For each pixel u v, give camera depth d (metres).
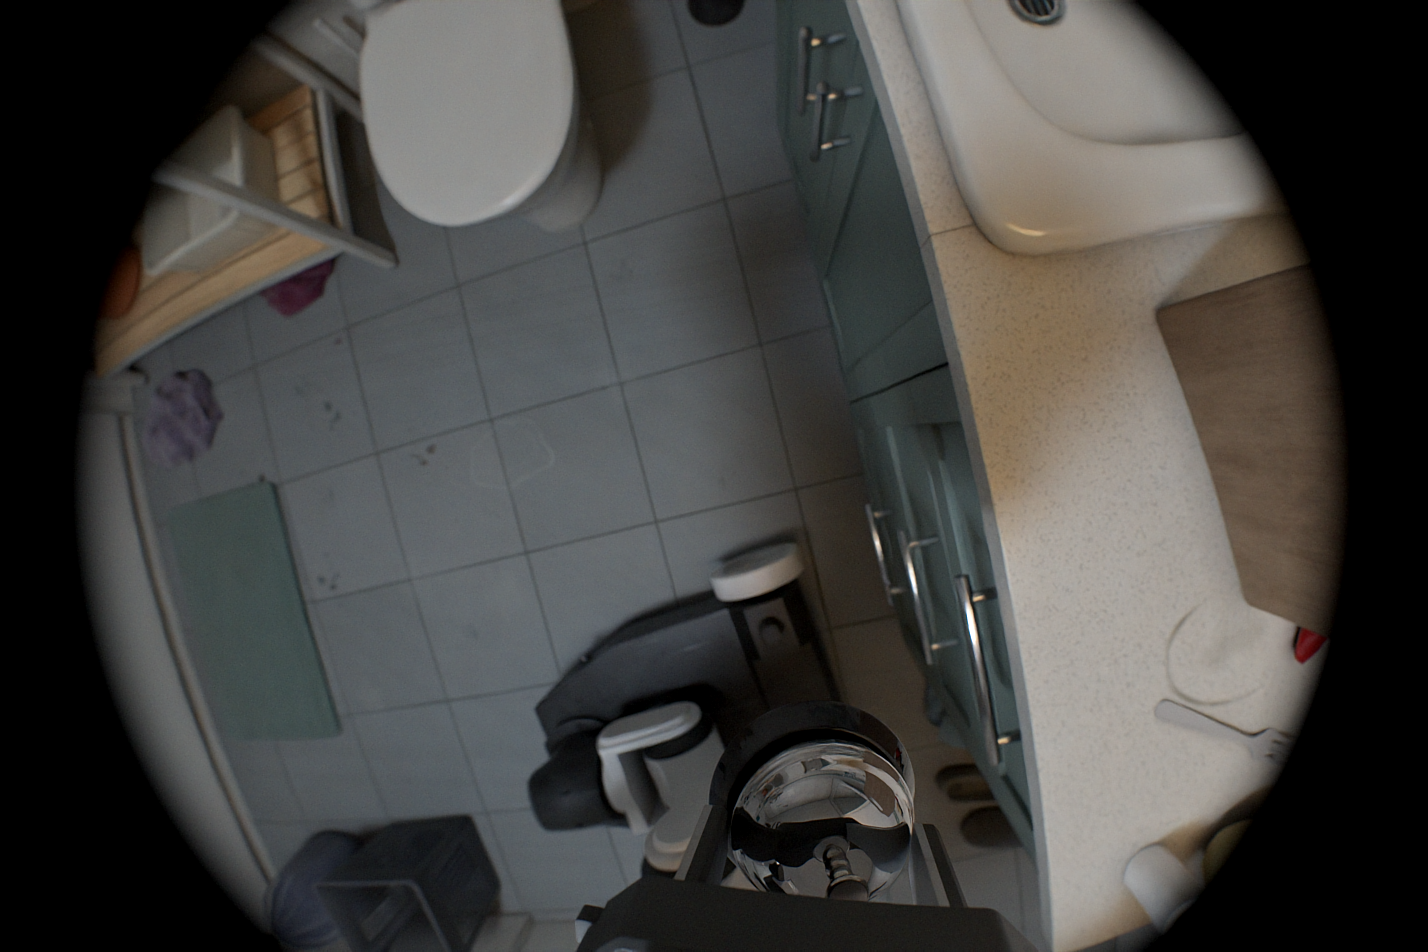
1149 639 0.367
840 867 0.170
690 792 0.741
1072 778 0.382
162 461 1.406
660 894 0.133
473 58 0.791
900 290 0.576
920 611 0.650
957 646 0.667
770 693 1.090
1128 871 0.375
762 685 1.090
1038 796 0.392
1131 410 0.356
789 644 1.056
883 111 0.380
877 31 0.354
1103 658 0.372
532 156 0.798
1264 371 0.269
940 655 0.817
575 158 0.959
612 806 1.002
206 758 1.436
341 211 1.128
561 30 0.783
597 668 1.152
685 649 1.126
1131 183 0.321
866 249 0.676
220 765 1.497
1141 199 0.321
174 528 1.458
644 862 0.671
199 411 1.375
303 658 1.427
